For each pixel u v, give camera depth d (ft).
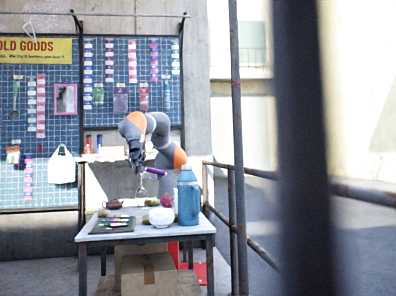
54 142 11.587
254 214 17.774
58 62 11.800
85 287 5.568
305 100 0.587
